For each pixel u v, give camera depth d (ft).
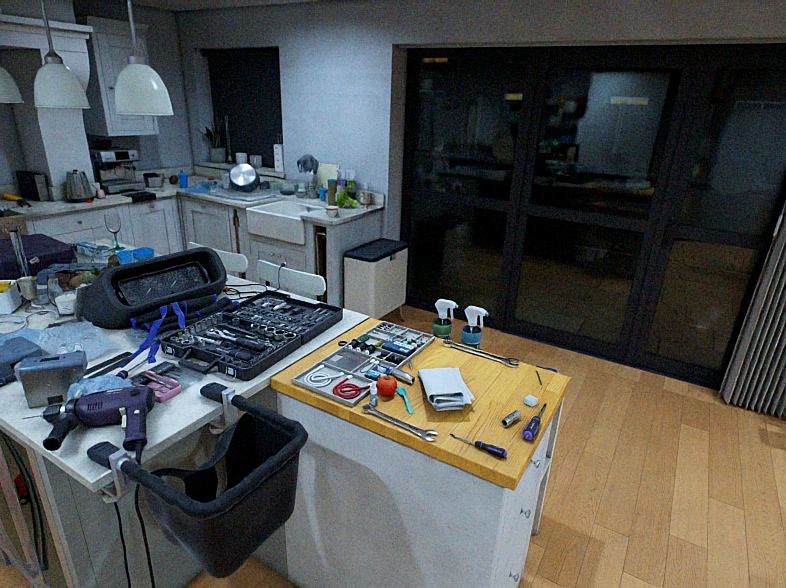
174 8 14.300
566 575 6.439
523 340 12.758
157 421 4.289
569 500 7.661
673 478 8.207
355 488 4.981
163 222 13.955
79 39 11.166
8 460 4.911
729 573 6.561
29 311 6.214
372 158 12.851
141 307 5.808
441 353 5.671
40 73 5.274
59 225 11.624
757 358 9.722
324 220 11.470
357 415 4.542
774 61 8.801
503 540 4.533
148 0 13.160
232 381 4.925
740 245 9.903
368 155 12.887
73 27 10.841
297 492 5.532
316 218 11.578
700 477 8.255
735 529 7.256
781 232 9.094
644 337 11.412
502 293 12.888
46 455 3.941
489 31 10.409
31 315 6.142
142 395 4.253
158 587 5.725
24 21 10.072
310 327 6.004
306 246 12.127
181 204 14.162
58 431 3.817
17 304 6.285
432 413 4.582
